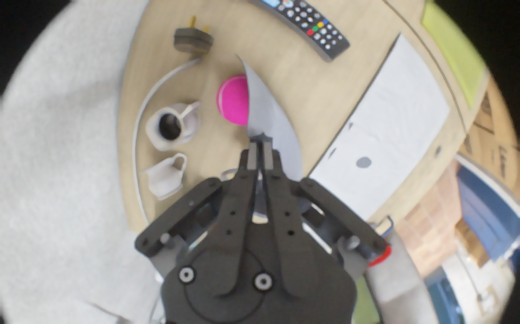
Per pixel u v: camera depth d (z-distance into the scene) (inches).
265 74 6.61
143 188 12.23
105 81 5.10
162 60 5.84
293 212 2.52
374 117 6.88
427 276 81.97
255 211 7.48
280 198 2.73
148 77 6.45
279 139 6.35
